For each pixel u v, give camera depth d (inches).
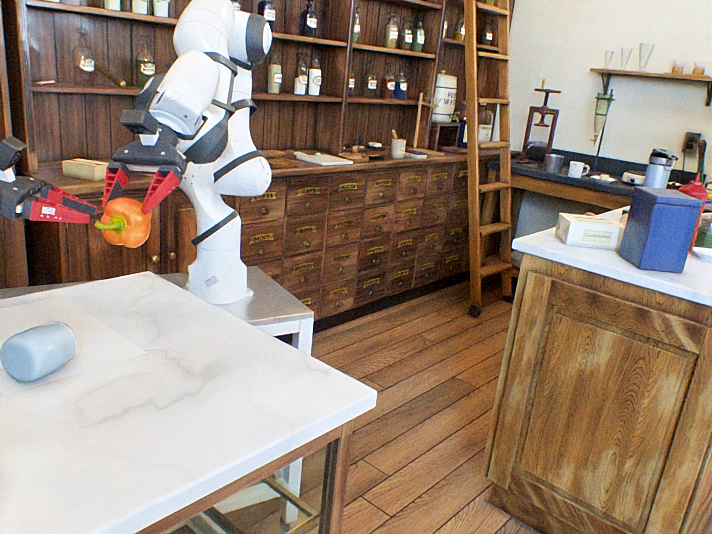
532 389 73.87
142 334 40.88
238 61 57.24
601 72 148.05
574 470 71.81
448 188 147.76
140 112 37.78
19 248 81.86
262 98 109.72
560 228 74.04
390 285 141.21
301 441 32.58
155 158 38.94
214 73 43.29
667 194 63.93
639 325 63.71
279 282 113.75
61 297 45.28
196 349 39.60
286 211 109.92
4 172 35.68
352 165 117.85
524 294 71.83
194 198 60.27
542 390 72.68
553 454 73.27
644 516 67.49
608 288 65.85
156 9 94.09
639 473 66.68
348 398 35.67
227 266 62.53
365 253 130.71
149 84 43.33
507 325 142.34
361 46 124.51
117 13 86.60
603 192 137.87
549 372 71.64
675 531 65.13
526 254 71.50
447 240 154.39
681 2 137.14
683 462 63.27
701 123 138.83
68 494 26.01
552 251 68.84
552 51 158.16
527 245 70.70
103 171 84.24
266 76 117.79
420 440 94.70
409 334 132.10
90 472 27.46
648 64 143.84
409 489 83.41
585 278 67.33
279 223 109.43
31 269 89.25
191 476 27.86
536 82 162.45
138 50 97.67
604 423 68.30
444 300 153.90
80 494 26.08
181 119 40.18
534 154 165.05
